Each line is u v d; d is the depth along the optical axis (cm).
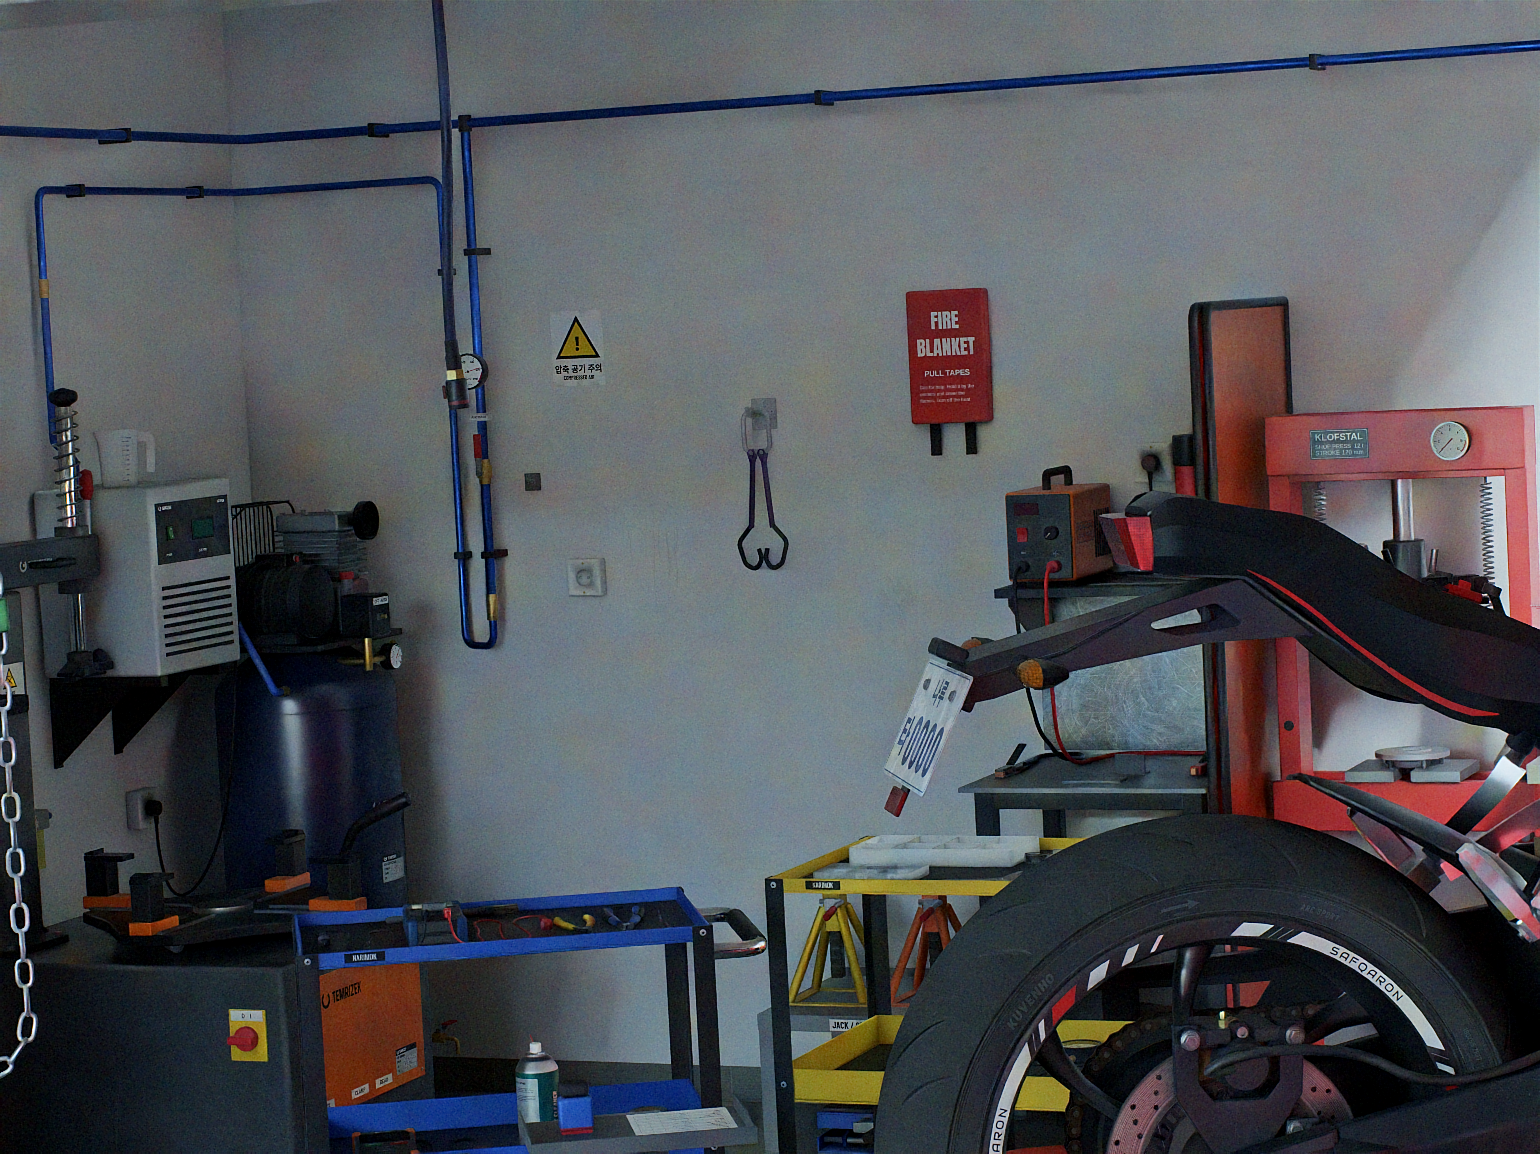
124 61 848.6
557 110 857.8
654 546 857.9
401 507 881.5
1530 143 775.7
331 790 842.0
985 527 827.5
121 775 841.5
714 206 845.3
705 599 854.2
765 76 838.0
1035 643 341.9
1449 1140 338.1
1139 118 806.6
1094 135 810.6
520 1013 880.9
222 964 734.5
